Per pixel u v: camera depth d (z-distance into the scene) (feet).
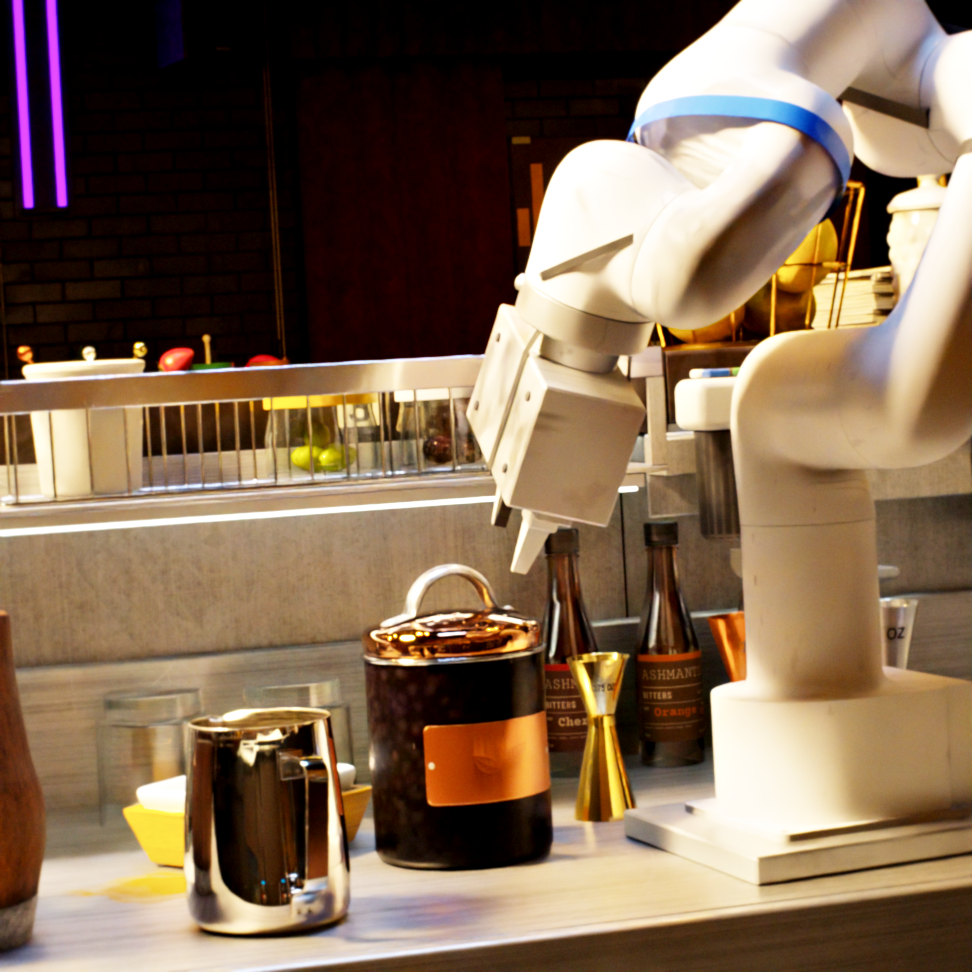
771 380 4.529
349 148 28.715
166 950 4.065
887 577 6.128
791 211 4.310
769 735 4.505
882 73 4.684
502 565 5.867
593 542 5.925
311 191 28.689
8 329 28.312
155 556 5.651
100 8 28.497
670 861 4.577
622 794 5.042
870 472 5.664
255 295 29.057
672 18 29.517
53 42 28.188
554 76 29.952
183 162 28.796
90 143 28.507
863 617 4.567
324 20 28.376
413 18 28.604
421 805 4.604
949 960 4.225
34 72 28.278
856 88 4.749
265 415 5.313
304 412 5.335
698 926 4.102
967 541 6.184
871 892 4.205
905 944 4.202
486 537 5.855
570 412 4.299
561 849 4.758
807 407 4.437
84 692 5.543
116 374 4.955
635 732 5.888
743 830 4.548
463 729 4.581
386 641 4.624
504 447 4.431
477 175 29.058
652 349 5.198
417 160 28.942
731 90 4.391
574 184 4.303
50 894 4.581
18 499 4.876
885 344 4.302
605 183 4.274
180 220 28.804
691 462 5.413
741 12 4.546
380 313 28.908
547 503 4.362
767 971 4.137
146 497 4.940
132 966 3.960
